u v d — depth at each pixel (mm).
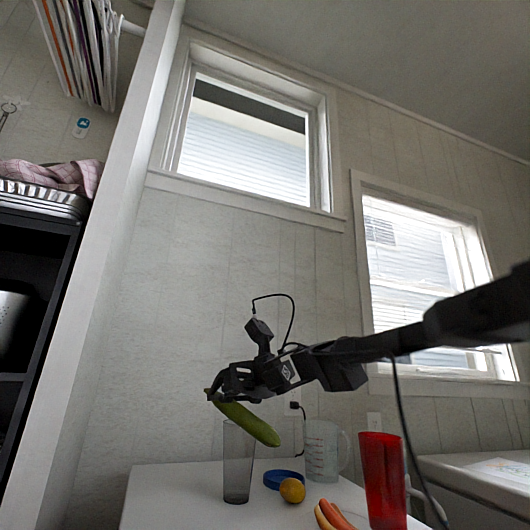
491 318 198
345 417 1080
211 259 1100
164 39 962
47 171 743
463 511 851
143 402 870
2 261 849
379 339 316
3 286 787
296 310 1156
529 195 2170
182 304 1006
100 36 943
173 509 542
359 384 375
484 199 1928
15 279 846
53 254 868
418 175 1754
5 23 1123
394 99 1874
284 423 995
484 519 798
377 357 352
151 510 534
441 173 1850
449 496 895
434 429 1199
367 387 1152
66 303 613
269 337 538
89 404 781
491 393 1362
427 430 1186
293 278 1200
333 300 1234
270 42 1591
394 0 1460
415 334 278
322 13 1493
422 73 1750
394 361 286
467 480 855
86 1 749
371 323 1249
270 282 1156
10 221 636
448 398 1277
